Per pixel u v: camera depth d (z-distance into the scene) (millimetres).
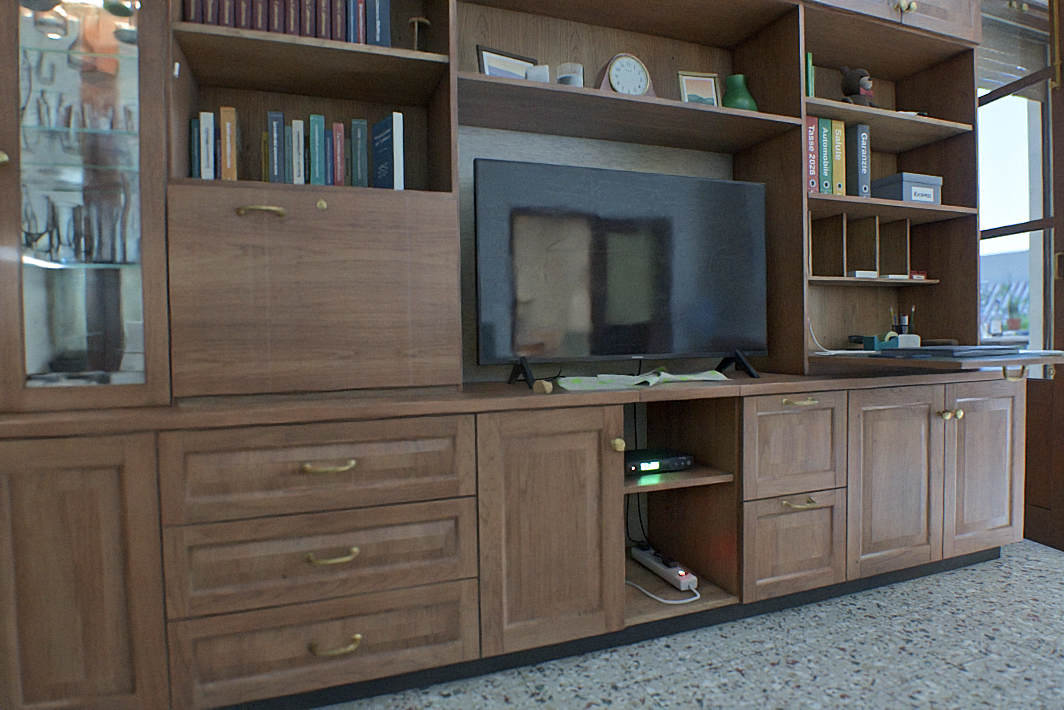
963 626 1636
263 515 1225
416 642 1343
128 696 1145
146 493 1151
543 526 1436
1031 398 2237
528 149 1933
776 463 1669
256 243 1337
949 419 1905
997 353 1714
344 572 1288
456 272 1493
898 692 1344
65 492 1106
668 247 1820
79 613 1116
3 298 1178
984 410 1966
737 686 1394
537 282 1680
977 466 1959
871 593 1869
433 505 1344
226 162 1485
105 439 1126
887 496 1819
